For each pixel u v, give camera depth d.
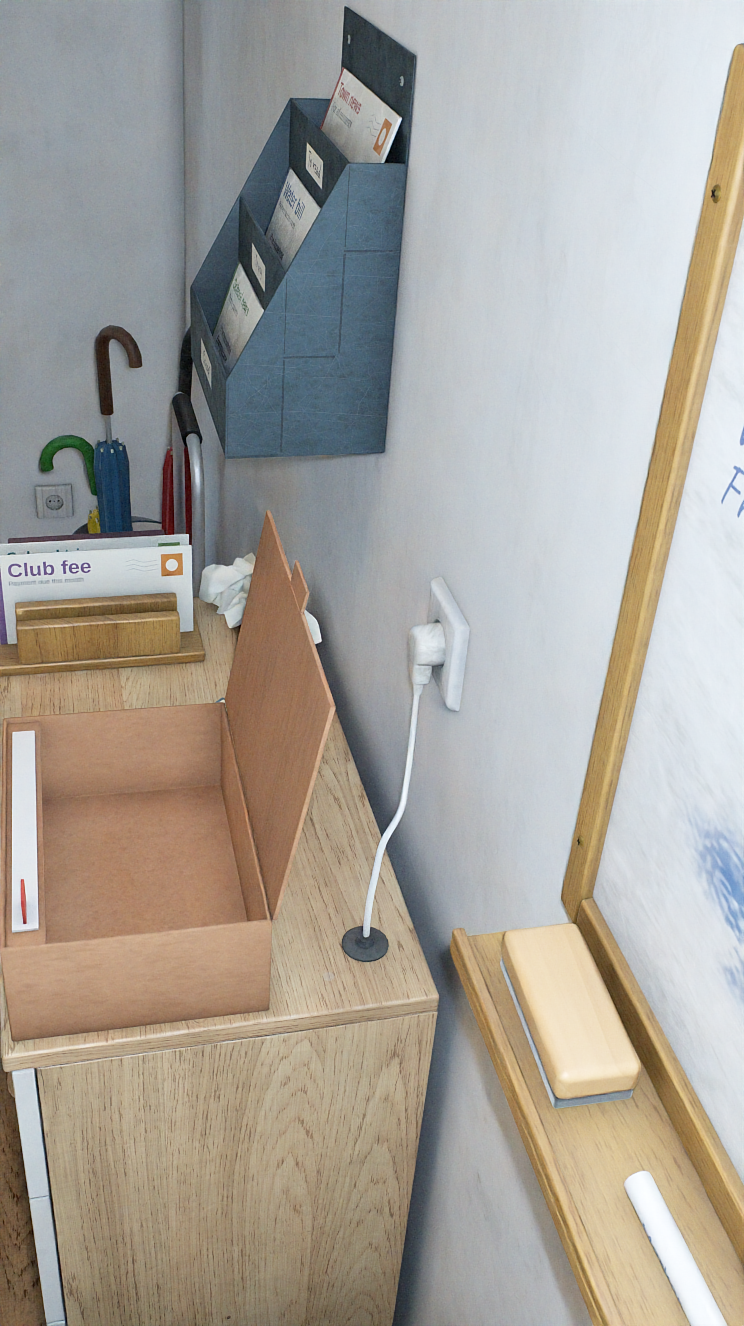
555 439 0.830
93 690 1.454
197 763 1.308
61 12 2.410
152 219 2.660
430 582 1.130
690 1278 0.604
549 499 0.848
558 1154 0.673
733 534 0.599
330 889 1.221
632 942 0.744
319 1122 1.182
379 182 1.099
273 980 1.124
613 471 0.749
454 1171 1.200
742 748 0.606
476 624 1.015
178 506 2.051
